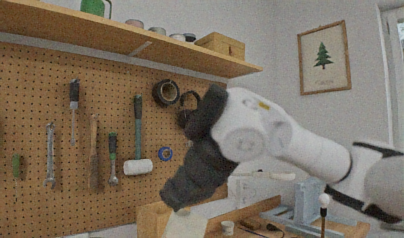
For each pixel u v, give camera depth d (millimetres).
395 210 246
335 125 1387
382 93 1186
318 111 1476
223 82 1334
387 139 1157
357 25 1292
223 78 1336
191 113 1033
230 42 1071
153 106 993
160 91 944
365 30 1257
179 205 399
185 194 392
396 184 241
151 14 1039
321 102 1463
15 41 684
